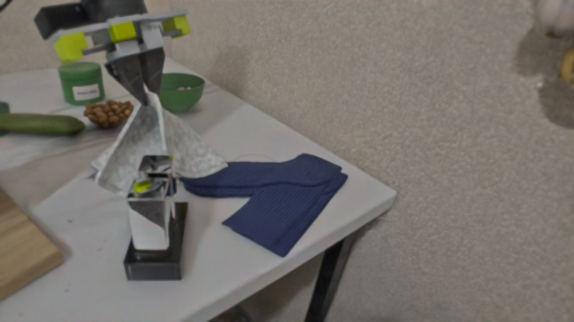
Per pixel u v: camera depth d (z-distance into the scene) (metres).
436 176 0.432
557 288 0.340
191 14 0.832
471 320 0.440
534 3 0.292
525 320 0.378
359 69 0.483
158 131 0.421
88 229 0.332
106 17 0.311
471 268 0.423
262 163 0.470
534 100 0.317
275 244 0.340
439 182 0.431
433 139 0.421
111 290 0.274
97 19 0.341
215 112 0.632
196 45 0.854
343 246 0.503
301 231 0.361
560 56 0.288
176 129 0.405
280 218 0.370
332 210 0.407
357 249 0.589
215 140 0.533
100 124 0.517
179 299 0.275
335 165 0.466
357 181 0.472
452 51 0.371
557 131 0.307
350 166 0.508
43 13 0.305
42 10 0.304
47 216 0.339
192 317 0.270
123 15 0.312
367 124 0.499
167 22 0.385
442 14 0.368
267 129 0.591
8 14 0.676
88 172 0.418
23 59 0.740
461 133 0.390
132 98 0.651
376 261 0.560
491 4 0.324
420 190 0.457
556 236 0.330
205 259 0.317
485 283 0.411
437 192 0.437
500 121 0.350
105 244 0.317
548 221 0.334
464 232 0.419
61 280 0.274
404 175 0.472
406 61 0.421
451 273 0.449
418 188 0.459
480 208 0.394
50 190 0.377
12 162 0.416
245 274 0.307
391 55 0.436
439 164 0.424
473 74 0.360
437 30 0.378
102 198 0.377
